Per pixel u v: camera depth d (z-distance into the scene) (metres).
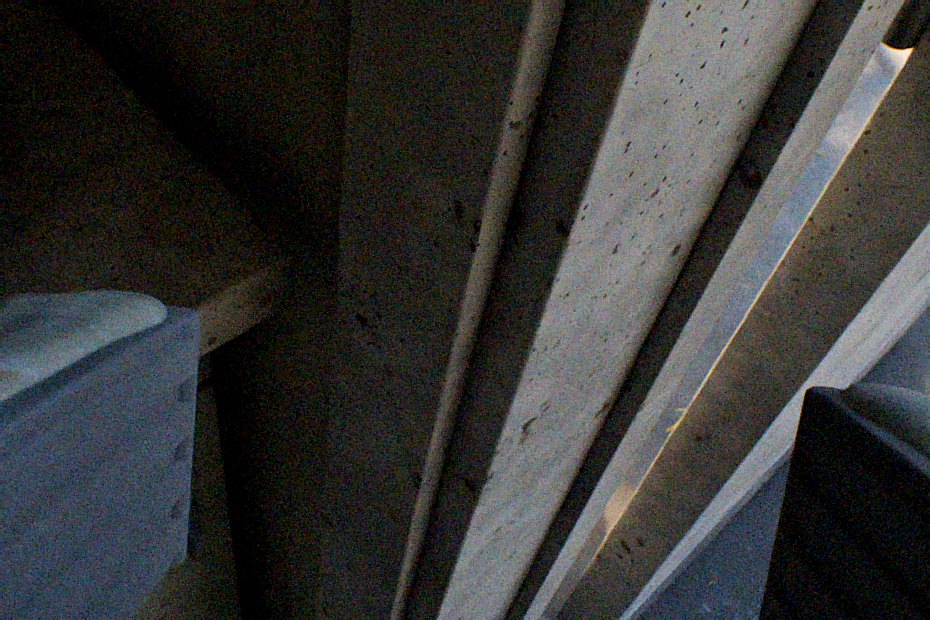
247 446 0.716
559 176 0.292
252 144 0.450
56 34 0.483
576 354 0.401
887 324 0.877
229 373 0.659
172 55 0.469
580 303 0.358
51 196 0.419
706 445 0.645
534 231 0.316
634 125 0.279
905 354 1.646
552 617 1.273
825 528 0.064
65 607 0.052
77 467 0.053
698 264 0.419
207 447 0.654
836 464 0.063
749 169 0.373
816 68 0.330
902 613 0.052
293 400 0.585
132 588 0.062
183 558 0.073
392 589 0.564
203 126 0.483
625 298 0.396
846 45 0.324
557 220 0.304
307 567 0.758
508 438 0.415
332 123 0.383
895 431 0.061
